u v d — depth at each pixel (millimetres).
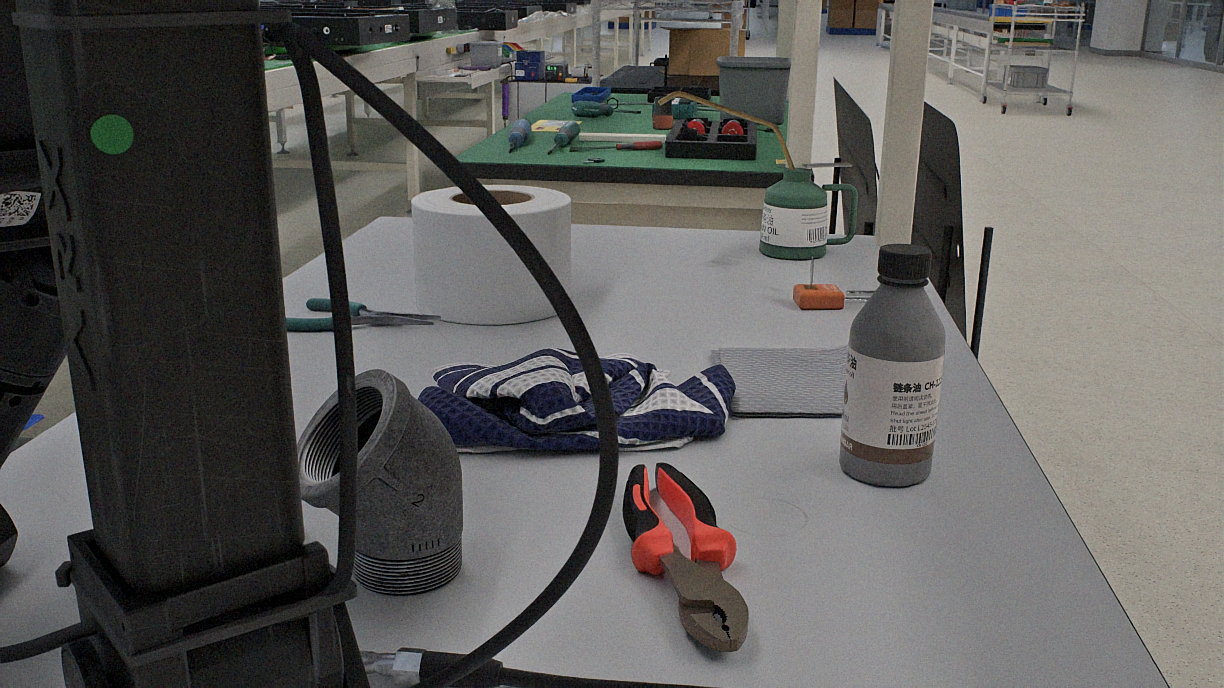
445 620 564
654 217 1891
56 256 303
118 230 281
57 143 284
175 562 312
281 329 317
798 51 1741
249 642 332
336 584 336
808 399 850
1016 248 4835
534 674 505
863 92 11555
